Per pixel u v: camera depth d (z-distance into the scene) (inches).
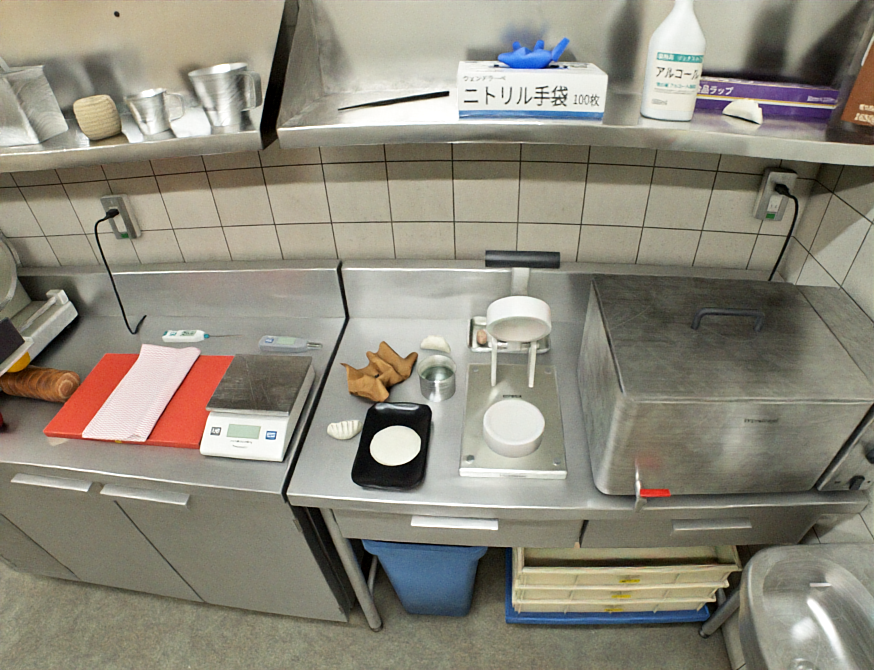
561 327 49.77
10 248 47.00
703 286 36.50
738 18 32.95
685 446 30.12
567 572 45.28
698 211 43.61
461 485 35.78
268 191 45.26
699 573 45.71
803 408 27.43
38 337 47.06
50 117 34.86
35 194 46.15
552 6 33.83
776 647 30.10
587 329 39.06
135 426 38.44
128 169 44.10
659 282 36.97
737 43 34.06
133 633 54.84
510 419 37.61
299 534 40.10
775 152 29.16
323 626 56.75
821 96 32.51
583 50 35.70
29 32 36.21
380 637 55.80
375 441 38.22
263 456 36.98
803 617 31.35
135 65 37.68
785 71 34.90
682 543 37.52
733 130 29.45
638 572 44.81
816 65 34.35
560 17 34.29
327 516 39.07
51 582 59.51
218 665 52.48
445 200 45.01
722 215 43.60
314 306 51.13
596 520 35.66
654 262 47.44
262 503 37.40
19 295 49.61
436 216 46.10
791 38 33.37
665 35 27.48
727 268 47.10
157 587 53.08
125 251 50.30
